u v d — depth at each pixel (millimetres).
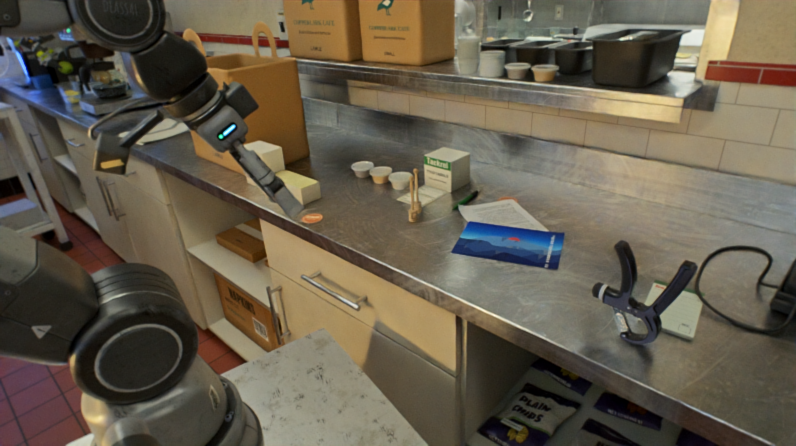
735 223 1007
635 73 987
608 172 1167
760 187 963
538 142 1268
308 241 1098
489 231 1024
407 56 1440
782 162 951
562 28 3964
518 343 754
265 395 787
